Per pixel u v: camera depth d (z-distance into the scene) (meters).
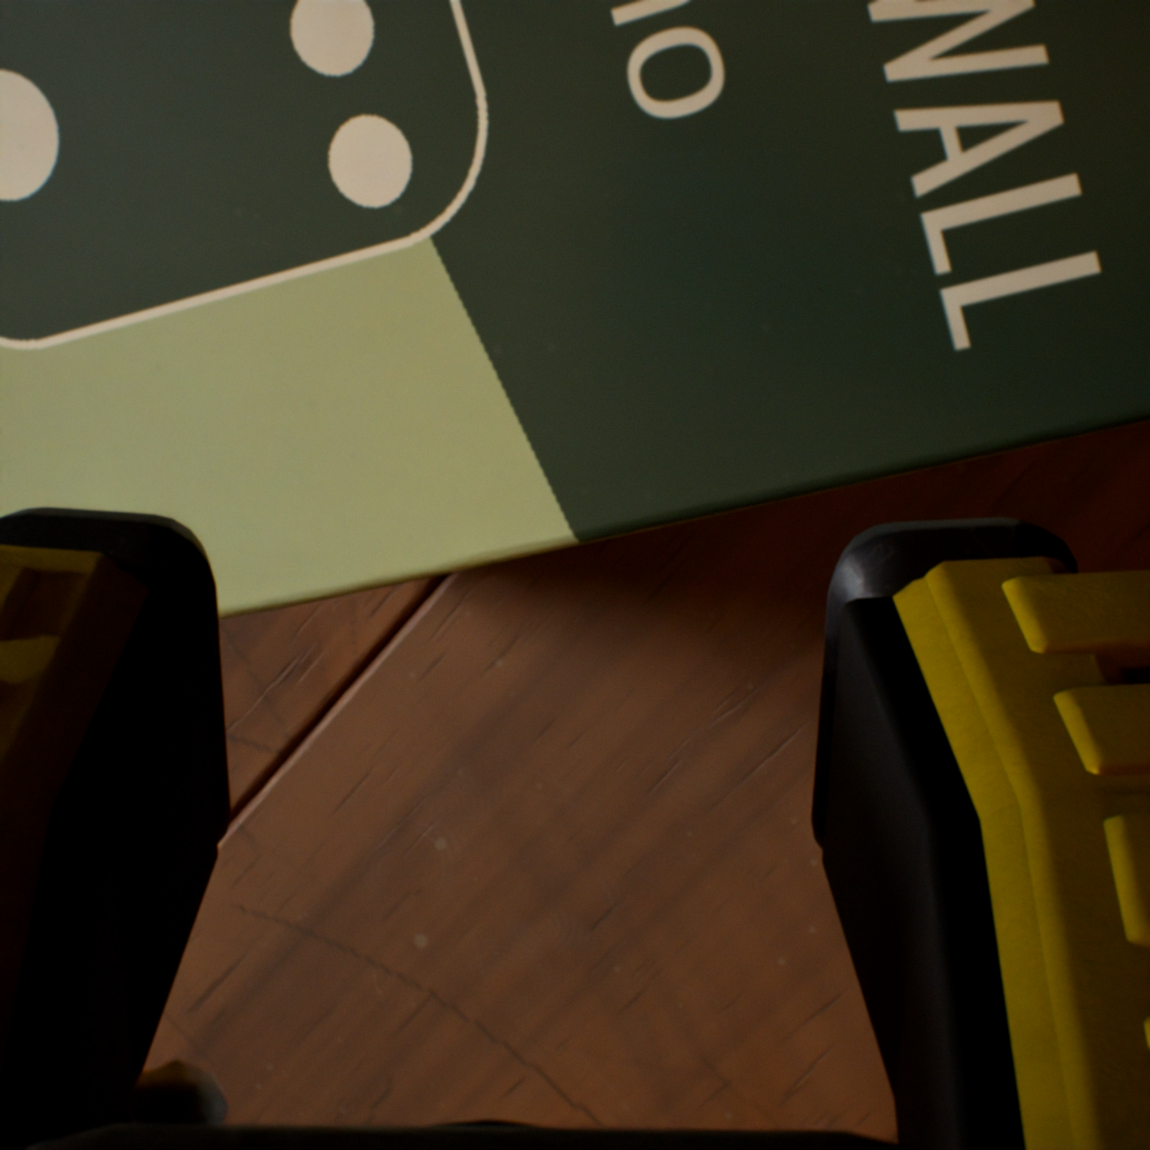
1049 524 0.282
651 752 0.306
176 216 0.238
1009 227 0.209
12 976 0.119
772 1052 0.310
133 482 0.246
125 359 0.244
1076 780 0.130
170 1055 0.343
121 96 0.237
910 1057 0.132
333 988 0.331
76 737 0.134
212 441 0.242
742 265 0.219
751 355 0.220
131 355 0.243
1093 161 0.206
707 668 0.301
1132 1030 0.115
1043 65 0.205
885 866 0.139
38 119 0.241
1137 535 0.279
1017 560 0.147
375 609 0.316
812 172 0.215
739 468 0.223
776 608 0.296
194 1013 0.340
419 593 0.313
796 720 0.299
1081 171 0.206
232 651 0.325
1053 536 0.149
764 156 0.216
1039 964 0.119
